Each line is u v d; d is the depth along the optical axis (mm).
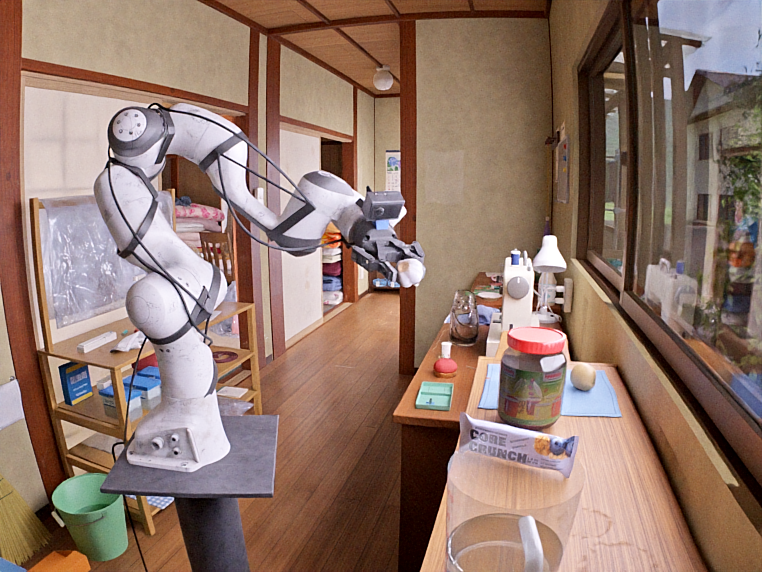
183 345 880
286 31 3154
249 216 1005
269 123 3397
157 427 913
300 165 4061
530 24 2765
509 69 2861
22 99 1494
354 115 5180
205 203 6670
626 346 908
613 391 828
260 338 3470
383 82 4370
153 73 2181
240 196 993
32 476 1571
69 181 1801
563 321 2101
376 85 4417
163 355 886
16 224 1512
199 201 6695
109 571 1396
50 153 1678
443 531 487
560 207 2441
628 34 971
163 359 892
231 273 5048
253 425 1115
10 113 1419
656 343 794
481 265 3143
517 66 2844
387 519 1839
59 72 1611
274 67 3381
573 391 840
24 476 1533
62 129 1721
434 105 3030
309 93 4036
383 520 1833
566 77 2021
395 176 5984
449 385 1337
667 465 573
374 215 911
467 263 3165
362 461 2289
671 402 599
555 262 1774
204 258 5166
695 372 587
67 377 1684
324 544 1680
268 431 1088
